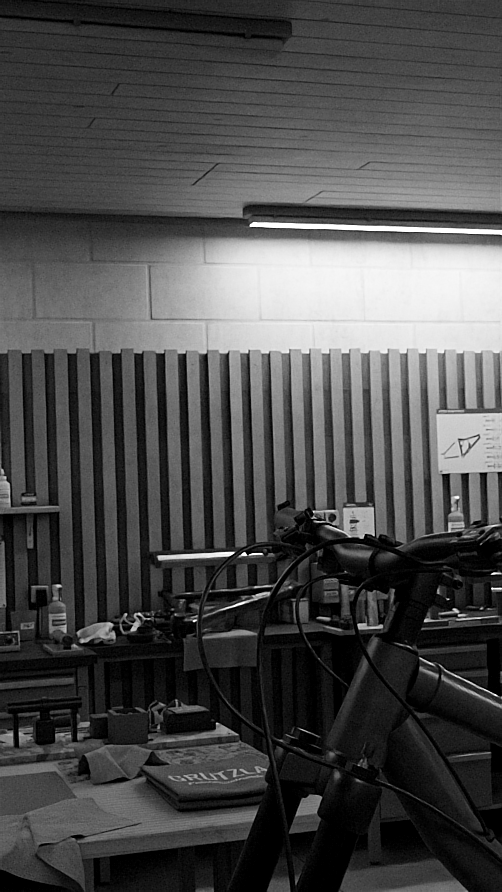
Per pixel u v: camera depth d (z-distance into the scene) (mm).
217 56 3537
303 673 5603
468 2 3194
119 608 5455
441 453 5948
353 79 3782
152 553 5503
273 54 3307
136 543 5488
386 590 1170
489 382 6039
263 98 3940
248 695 5616
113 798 2796
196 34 3213
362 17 3274
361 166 4859
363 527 5813
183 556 5471
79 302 5508
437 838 1179
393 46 3503
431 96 3977
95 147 4445
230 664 5094
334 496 5789
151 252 5615
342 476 5792
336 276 5881
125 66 3595
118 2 3117
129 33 3159
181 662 5529
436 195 5397
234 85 3800
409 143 4531
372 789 1082
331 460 5794
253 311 5750
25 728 3646
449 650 5208
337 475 5784
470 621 5390
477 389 6039
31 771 3090
